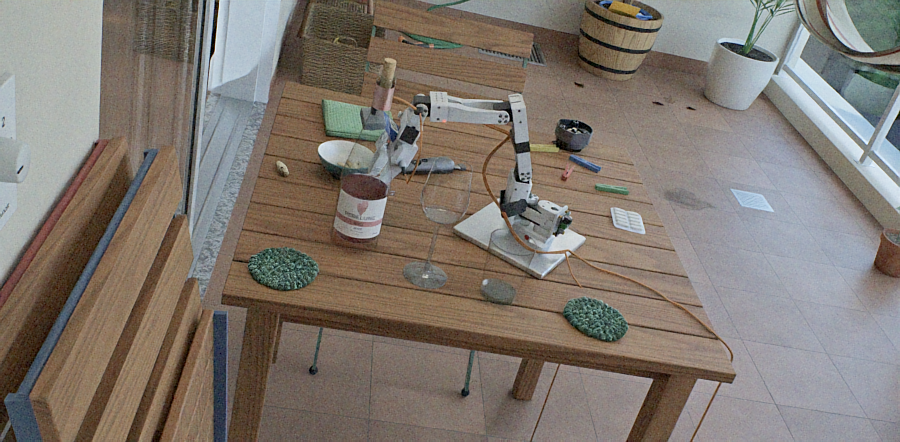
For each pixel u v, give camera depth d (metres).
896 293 3.403
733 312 3.006
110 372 0.805
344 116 1.838
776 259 3.415
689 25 5.042
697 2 4.976
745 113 4.806
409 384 2.315
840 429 2.587
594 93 4.542
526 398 2.358
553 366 2.522
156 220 0.923
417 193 1.656
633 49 4.643
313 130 1.779
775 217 3.743
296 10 4.487
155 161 0.964
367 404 2.216
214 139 3.194
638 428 1.525
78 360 0.706
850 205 4.040
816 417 2.609
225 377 1.132
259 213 1.471
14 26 0.683
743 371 2.723
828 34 3.790
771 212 3.778
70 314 0.736
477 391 2.353
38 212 0.826
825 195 4.074
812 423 2.580
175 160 1.000
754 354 2.817
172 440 0.899
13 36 0.685
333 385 2.246
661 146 4.133
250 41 3.401
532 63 4.708
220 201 2.857
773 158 4.325
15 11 0.680
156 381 0.929
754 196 3.875
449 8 4.921
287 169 1.591
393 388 2.288
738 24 5.054
